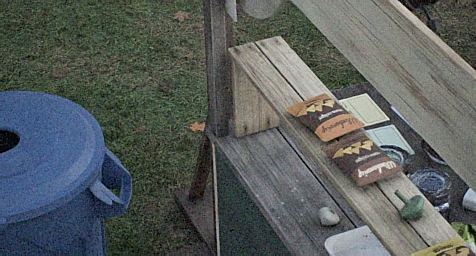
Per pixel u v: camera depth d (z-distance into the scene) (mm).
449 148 1977
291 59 2852
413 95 2050
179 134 4573
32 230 3182
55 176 3194
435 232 2333
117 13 5338
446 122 1964
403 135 3029
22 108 3438
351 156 2469
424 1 2686
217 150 3078
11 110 3432
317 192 2854
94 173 3265
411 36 2002
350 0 2187
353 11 2187
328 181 2886
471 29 5149
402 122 3074
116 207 3352
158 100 4775
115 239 4100
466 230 2592
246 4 3429
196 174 4046
